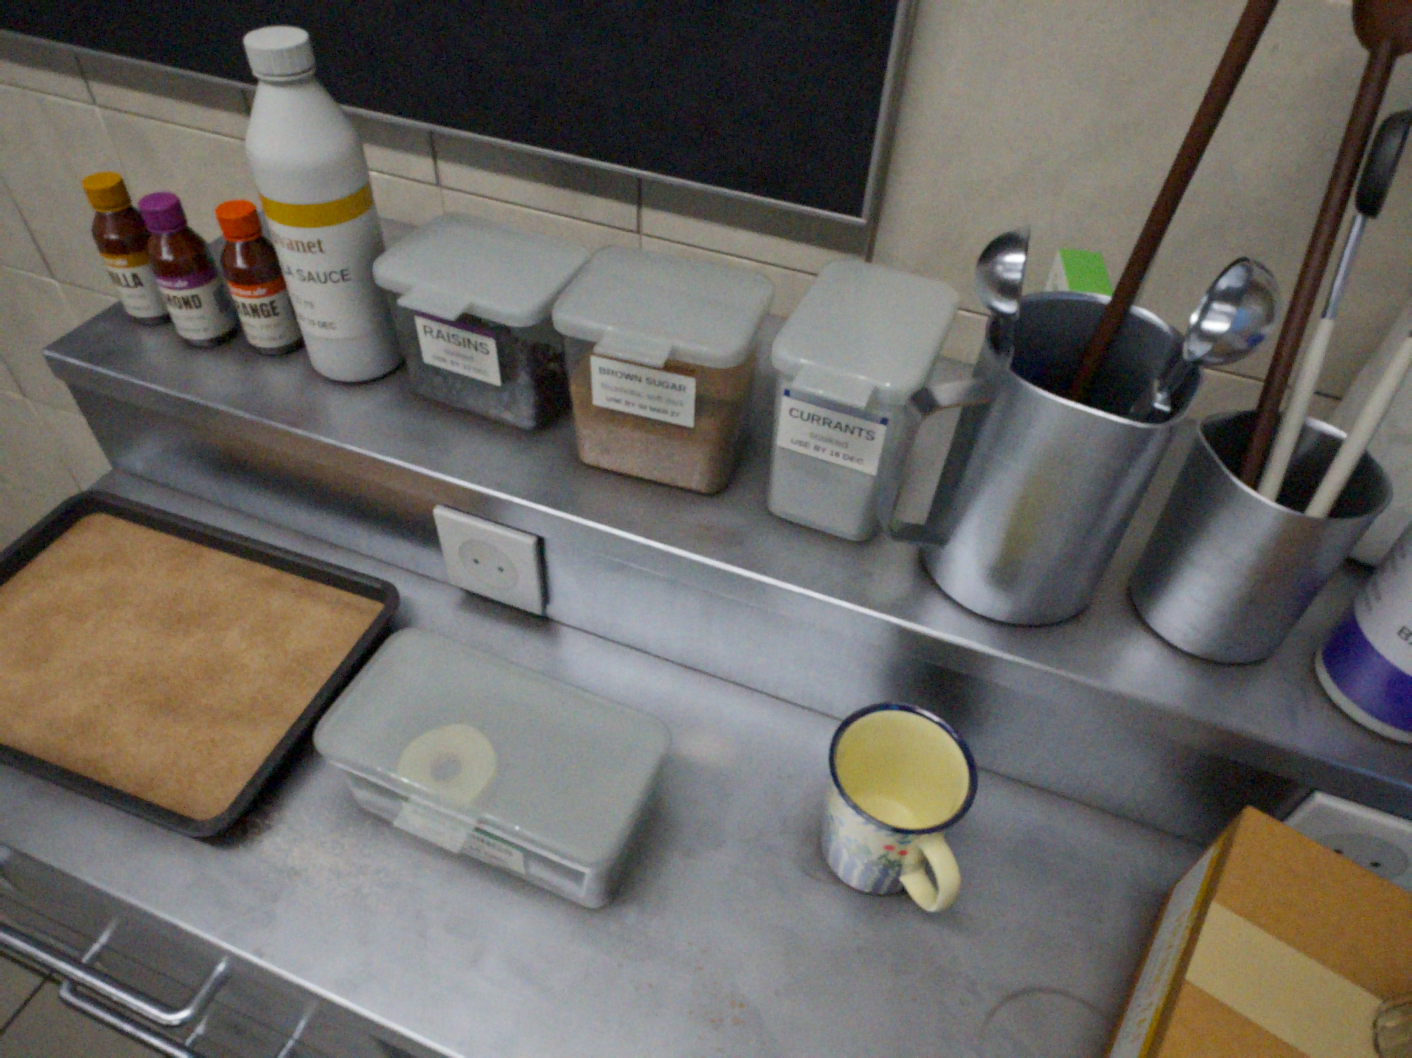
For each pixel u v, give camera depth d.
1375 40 0.486
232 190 0.977
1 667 0.676
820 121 0.683
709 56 0.681
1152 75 0.607
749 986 0.556
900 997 0.555
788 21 0.645
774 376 0.761
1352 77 0.569
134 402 0.744
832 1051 0.533
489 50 0.742
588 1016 0.541
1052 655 0.573
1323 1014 0.448
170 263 0.701
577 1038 0.532
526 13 0.710
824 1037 0.538
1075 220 0.684
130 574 0.742
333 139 0.611
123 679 0.676
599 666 0.713
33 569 0.741
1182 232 0.663
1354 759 0.531
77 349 0.747
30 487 1.626
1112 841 0.630
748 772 0.655
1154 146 0.633
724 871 0.604
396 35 0.763
